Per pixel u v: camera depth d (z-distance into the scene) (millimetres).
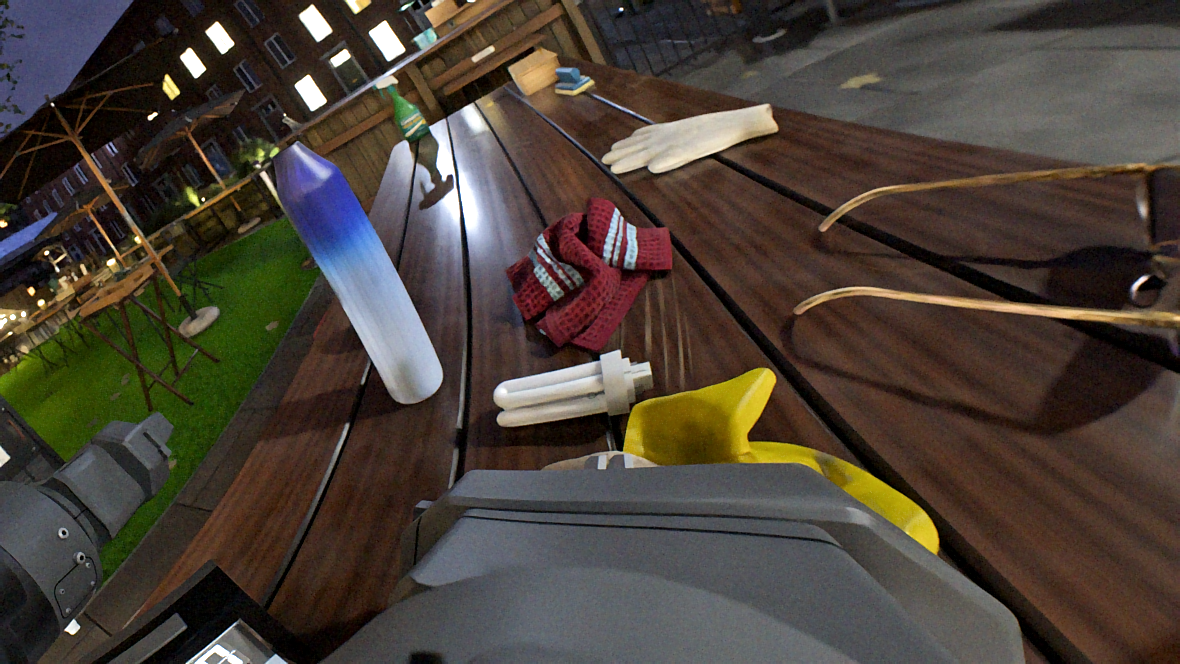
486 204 577
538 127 650
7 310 9706
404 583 53
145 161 6915
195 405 2233
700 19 1189
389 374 347
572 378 192
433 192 798
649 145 295
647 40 1672
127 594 1064
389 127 2489
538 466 184
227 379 2290
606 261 251
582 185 394
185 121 5806
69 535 160
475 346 344
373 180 2719
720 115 199
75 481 192
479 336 352
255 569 273
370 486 287
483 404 275
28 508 165
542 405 204
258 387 1984
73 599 139
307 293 2738
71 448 2599
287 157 342
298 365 1937
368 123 2538
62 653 873
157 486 216
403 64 2199
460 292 443
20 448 1639
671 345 151
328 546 254
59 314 14001
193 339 3341
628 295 217
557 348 253
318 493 320
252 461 426
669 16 1584
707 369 115
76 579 146
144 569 1158
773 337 83
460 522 67
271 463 402
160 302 2615
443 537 64
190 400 2248
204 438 1832
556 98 687
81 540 163
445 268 517
